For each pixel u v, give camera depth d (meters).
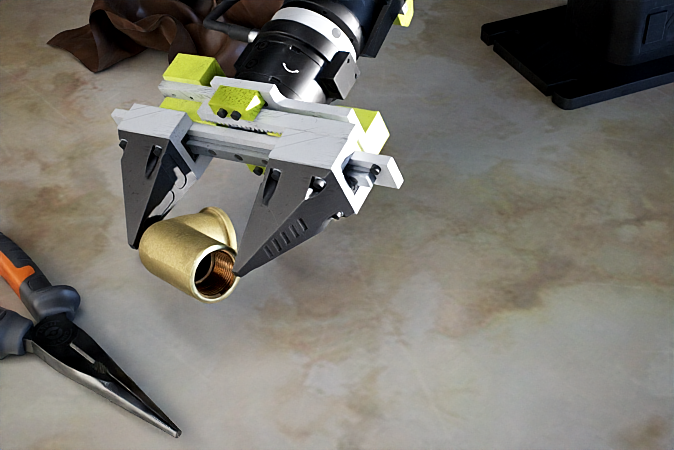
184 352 0.653
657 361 0.649
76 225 0.745
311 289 0.696
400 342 0.660
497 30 0.931
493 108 0.857
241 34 0.706
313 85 0.659
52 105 0.859
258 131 0.650
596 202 0.766
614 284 0.701
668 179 0.787
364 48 0.697
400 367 0.645
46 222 0.747
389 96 0.870
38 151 0.811
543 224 0.747
